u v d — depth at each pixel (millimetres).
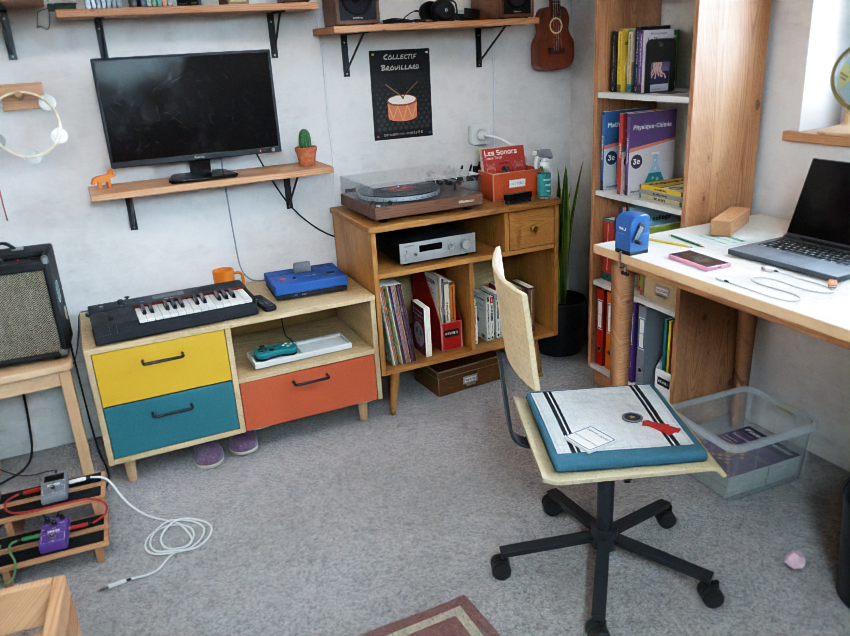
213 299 2468
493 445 2585
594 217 2756
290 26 2661
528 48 3080
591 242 2797
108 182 2459
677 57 2570
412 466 2484
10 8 2300
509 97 3109
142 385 2361
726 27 2183
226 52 2462
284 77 2703
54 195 2501
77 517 2308
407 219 2610
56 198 2506
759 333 2537
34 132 2423
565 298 3235
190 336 2380
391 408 2832
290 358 2592
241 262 2835
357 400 2707
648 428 1762
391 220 2609
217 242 2775
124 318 2321
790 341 2427
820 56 2197
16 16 2312
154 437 2427
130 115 2406
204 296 2504
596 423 1798
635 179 2588
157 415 2373
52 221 2521
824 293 1675
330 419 2831
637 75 2449
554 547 1923
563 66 3044
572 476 1645
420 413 2838
